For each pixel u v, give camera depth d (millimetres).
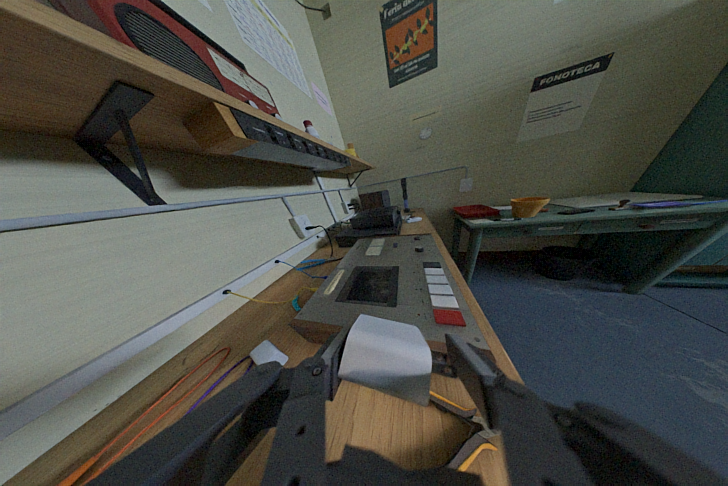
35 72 122
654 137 759
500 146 926
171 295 281
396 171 1166
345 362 70
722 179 631
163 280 273
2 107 146
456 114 889
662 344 633
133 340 231
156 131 224
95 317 213
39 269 184
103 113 171
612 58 658
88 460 158
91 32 113
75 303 202
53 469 162
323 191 784
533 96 776
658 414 476
